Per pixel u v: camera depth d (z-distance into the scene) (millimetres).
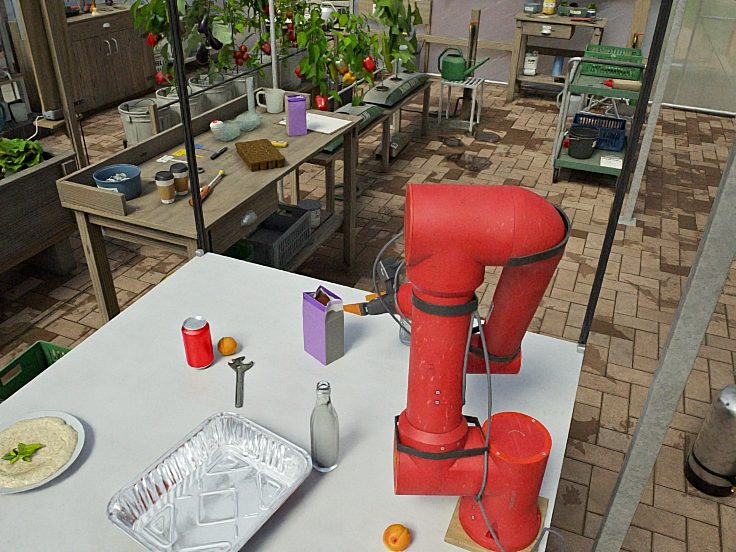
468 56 5582
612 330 3017
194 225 2063
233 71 4502
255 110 3174
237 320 1675
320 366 1518
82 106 5603
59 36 3212
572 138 4419
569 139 4503
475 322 1687
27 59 5421
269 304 1743
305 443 1303
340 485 1211
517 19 5987
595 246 3751
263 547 1091
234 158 2591
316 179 4557
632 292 3317
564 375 1505
